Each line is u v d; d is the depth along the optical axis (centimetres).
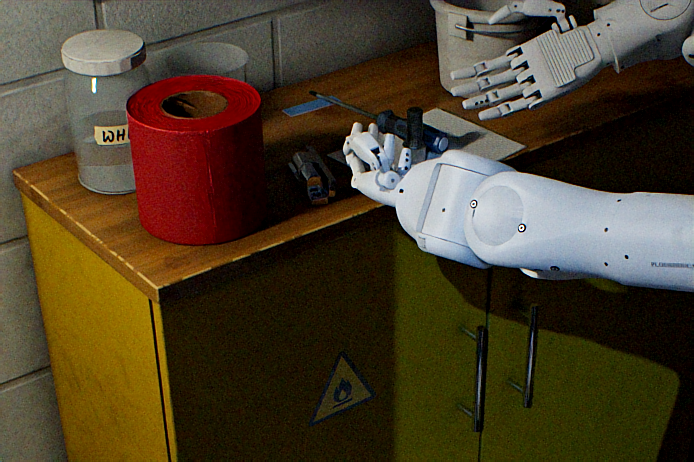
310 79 192.5
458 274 181.3
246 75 186.4
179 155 150.1
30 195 169.6
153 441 170.0
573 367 207.7
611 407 219.5
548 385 206.1
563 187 121.8
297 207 164.0
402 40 200.1
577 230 120.0
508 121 182.2
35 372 189.3
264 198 160.2
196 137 148.8
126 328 162.9
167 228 156.4
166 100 155.3
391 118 176.9
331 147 176.3
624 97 188.1
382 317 176.4
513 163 175.1
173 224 155.7
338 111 184.5
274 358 168.3
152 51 175.7
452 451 199.6
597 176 188.9
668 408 230.3
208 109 158.0
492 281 186.3
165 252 155.9
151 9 172.7
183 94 156.8
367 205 164.4
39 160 173.6
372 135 140.3
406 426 190.3
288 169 170.9
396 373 183.5
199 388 163.1
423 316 181.2
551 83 166.6
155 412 165.8
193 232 155.9
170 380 159.7
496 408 201.0
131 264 153.9
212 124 150.3
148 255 155.4
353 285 170.4
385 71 194.7
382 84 191.2
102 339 170.6
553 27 167.4
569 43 166.7
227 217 155.7
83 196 166.1
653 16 161.7
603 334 208.2
